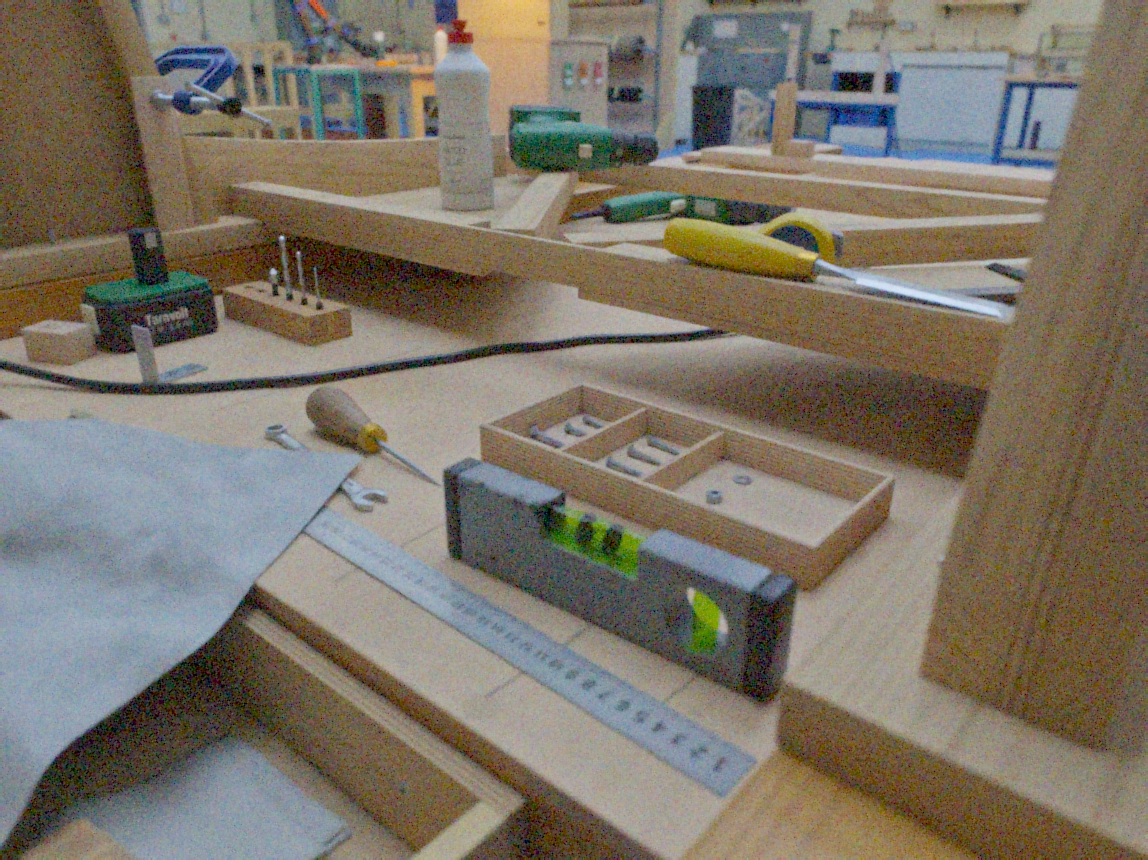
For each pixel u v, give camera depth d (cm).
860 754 26.6
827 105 787.3
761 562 47.0
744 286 62.9
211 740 47.3
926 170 154.2
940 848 25.1
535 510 42.9
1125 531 22.5
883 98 753.3
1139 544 22.4
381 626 42.8
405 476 57.9
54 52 87.0
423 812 38.8
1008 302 66.9
